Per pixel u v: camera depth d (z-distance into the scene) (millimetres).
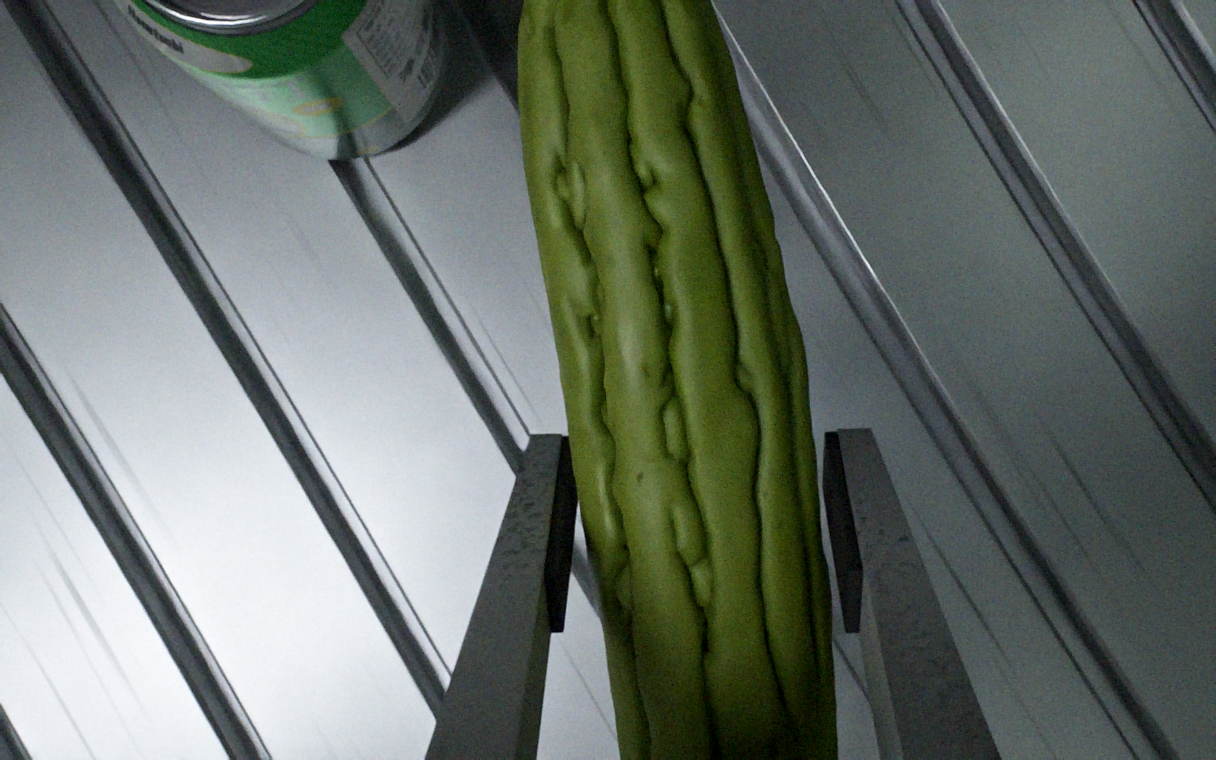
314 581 380
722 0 383
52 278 384
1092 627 377
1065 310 380
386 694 379
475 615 162
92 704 380
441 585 380
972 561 378
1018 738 376
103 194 384
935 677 149
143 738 380
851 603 169
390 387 382
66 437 394
